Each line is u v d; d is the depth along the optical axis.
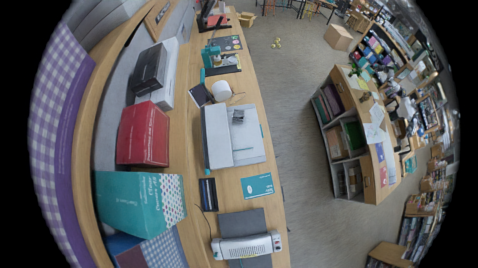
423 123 1.375
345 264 1.210
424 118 1.244
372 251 1.154
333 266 1.239
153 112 0.325
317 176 1.736
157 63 0.350
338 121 1.556
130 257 0.112
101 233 0.143
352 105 1.111
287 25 2.747
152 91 0.384
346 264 1.205
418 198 0.986
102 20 0.084
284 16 2.923
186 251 0.308
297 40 2.547
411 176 1.593
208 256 0.704
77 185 0.050
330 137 1.688
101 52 0.100
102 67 0.093
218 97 0.960
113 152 0.303
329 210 1.583
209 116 0.873
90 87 0.079
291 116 1.984
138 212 0.168
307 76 2.221
